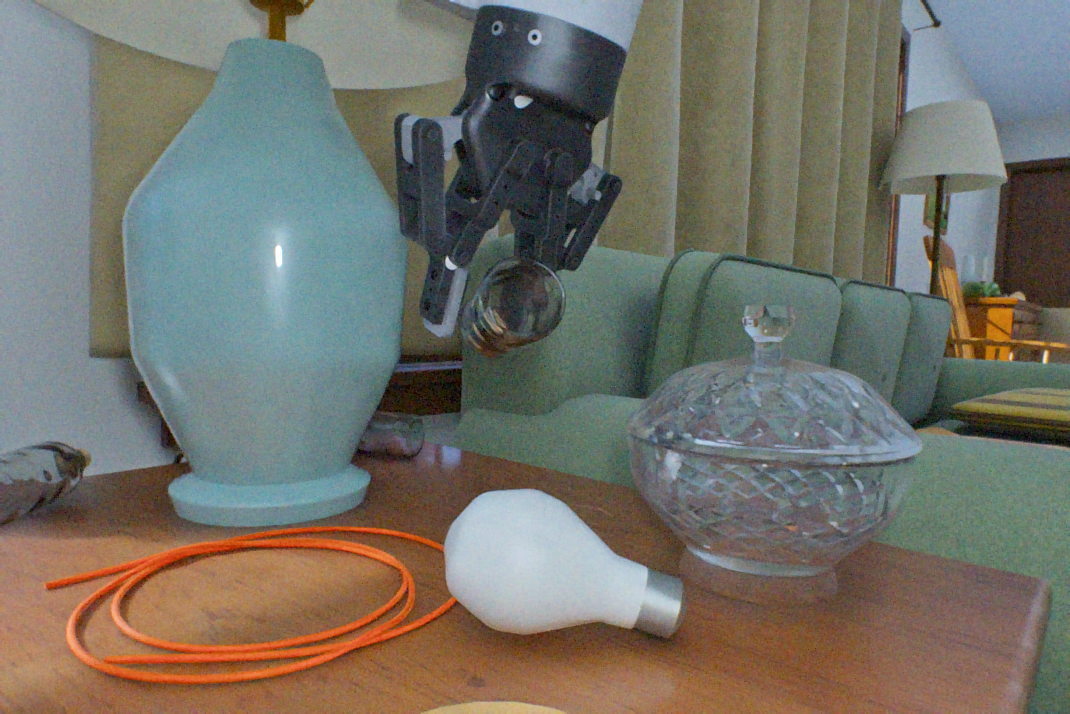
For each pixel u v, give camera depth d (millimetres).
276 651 253
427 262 906
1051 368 1902
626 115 1338
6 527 392
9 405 681
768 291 921
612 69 313
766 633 287
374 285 417
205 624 280
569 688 240
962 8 3632
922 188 2604
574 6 290
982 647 280
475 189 332
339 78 611
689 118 1569
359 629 279
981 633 293
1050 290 5532
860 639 284
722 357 852
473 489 507
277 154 388
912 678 254
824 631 290
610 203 380
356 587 322
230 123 393
